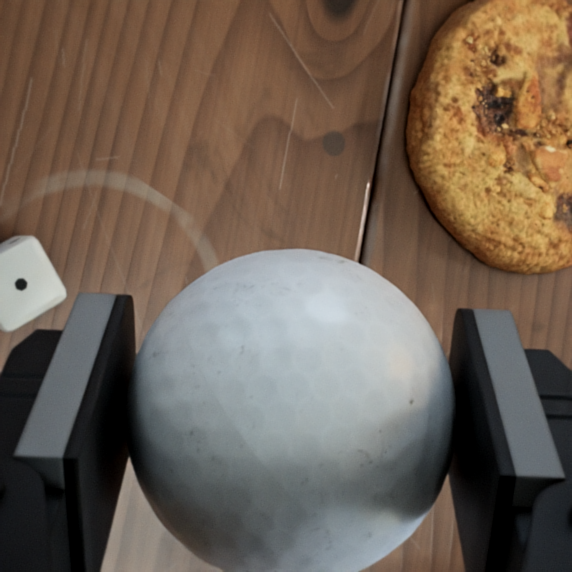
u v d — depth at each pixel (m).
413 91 0.316
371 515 0.121
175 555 0.290
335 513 0.119
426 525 0.326
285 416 0.117
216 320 0.123
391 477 0.121
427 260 0.322
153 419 0.124
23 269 0.251
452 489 0.139
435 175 0.311
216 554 0.126
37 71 0.269
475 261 0.330
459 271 0.328
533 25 0.321
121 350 0.133
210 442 0.119
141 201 0.282
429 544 0.327
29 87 0.268
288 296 0.123
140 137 0.281
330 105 0.306
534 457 0.111
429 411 0.125
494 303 0.334
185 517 0.124
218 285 0.128
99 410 0.119
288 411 0.117
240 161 0.294
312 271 0.128
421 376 0.125
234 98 0.293
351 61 0.308
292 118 0.301
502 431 0.115
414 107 0.314
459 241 0.324
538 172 0.321
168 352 0.125
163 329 0.129
